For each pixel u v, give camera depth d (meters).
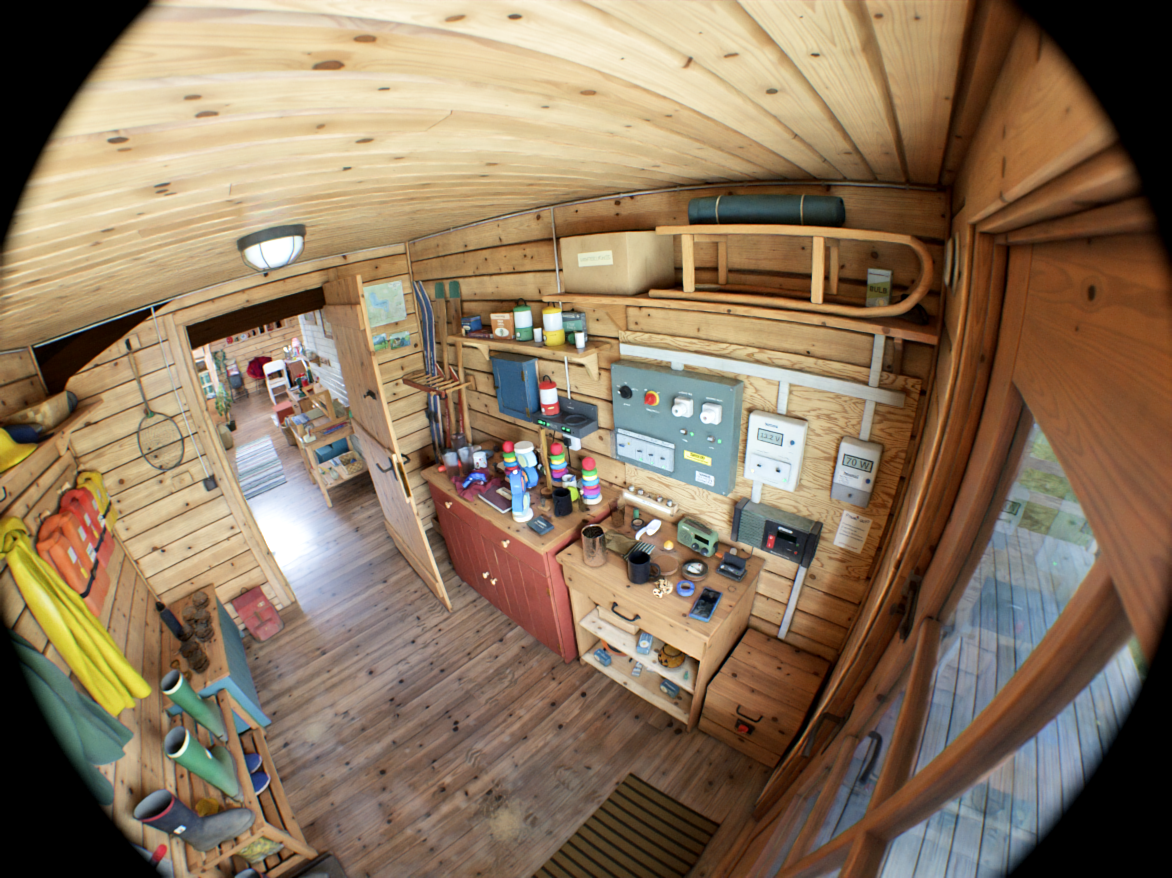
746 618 1.676
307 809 1.201
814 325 1.143
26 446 0.627
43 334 0.909
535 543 1.692
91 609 0.910
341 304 1.941
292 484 4.041
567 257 1.346
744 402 1.387
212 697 1.302
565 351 1.641
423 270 2.533
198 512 1.888
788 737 1.246
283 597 2.383
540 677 1.985
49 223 0.246
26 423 0.811
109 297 0.840
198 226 0.562
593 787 1.419
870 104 0.358
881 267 0.935
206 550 1.946
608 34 0.262
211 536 1.967
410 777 1.438
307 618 2.324
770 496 1.438
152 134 0.208
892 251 0.896
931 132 0.398
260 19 0.144
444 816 1.280
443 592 2.343
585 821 1.276
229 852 0.750
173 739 0.831
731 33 0.250
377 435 2.152
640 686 1.808
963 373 0.448
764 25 0.228
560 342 1.747
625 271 1.196
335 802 1.262
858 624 1.180
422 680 1.958
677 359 1.479
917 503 0.588
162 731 1.036
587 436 2.020
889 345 0.997
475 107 0.413
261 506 3.636
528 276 1.896
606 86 0.387
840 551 1.300
